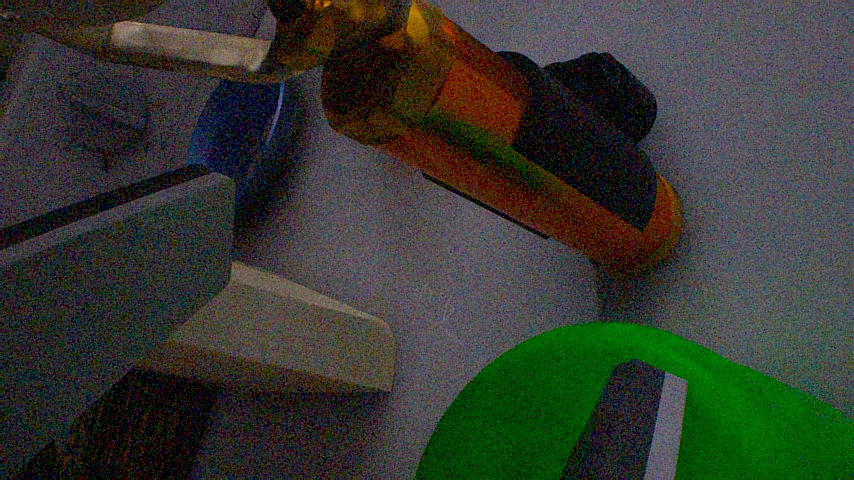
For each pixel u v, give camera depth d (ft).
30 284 0.223
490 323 0.848
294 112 1.306
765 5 0.679
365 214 1.116
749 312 0.608
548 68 0.671
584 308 0.752
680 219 0.682
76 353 0.260
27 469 1.419
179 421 1.254
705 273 0.655
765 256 0.611
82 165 1.622
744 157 0.656
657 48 0.777
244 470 1.161
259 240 1.363
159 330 0.310
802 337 0.562
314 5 0.425
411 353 0.937
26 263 0.218
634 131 0.699
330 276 1.137
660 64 0.768
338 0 0.427
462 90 0.465
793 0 0.654
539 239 0.830
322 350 0.851
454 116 0.471
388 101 0.444
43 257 0.225
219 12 1.691
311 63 0.441
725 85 0.695
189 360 0.846
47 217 0.243
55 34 0.474
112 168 1.653
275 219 1.339
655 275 0.697
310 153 1.314
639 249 0.667
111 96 1.564
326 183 1.236
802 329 0.564
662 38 0.776
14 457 0.243
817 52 0.620
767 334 0.588
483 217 0.913
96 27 0.497
